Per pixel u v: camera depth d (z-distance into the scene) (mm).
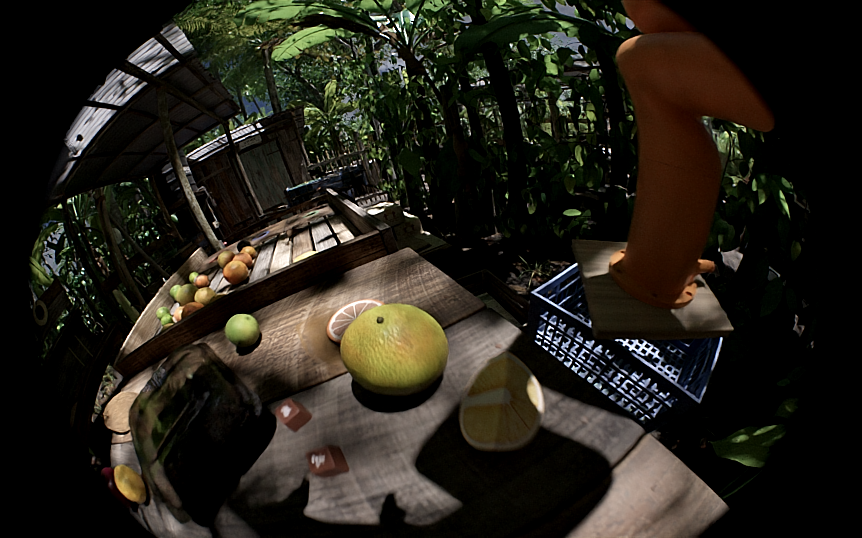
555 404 152
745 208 333
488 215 1834
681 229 132
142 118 562
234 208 3741
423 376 153
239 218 3900
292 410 168
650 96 85
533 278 1509
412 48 1357
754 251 314
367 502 107
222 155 3033
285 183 4034
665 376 257
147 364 256
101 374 343
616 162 768
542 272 1543
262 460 135
